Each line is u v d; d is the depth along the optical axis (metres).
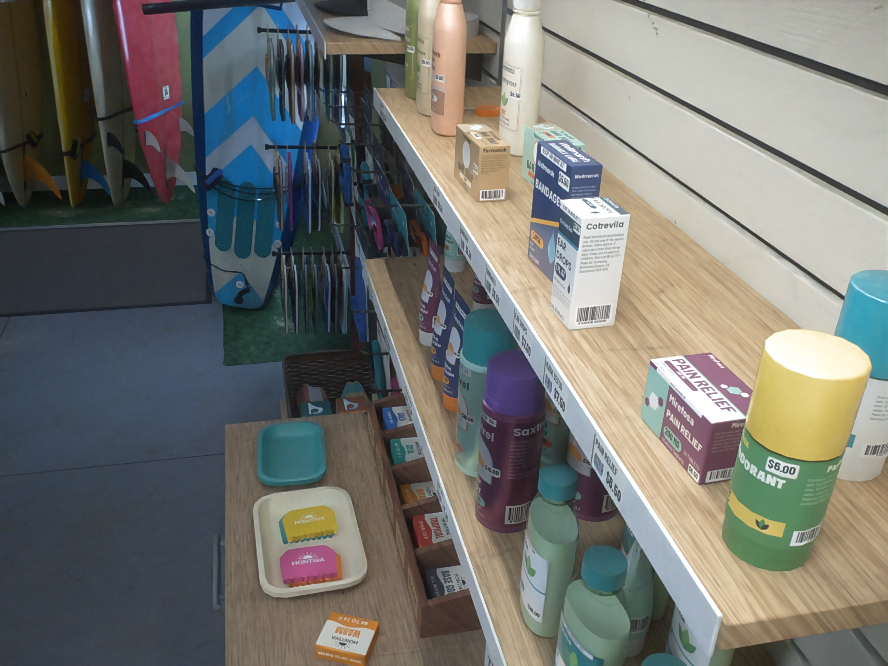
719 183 0.804
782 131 0.704
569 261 0.661
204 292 4.079
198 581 2.456
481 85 1.576
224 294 3.884
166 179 5.028
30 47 4.703
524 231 0.860
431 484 1.475
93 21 4.373
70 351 3.564
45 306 3.899
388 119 1.261
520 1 1.009
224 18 3.366
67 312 3.860
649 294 0.741
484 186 0.922
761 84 0.727
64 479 2.835
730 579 0.443
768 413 0.415
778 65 0.702
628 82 0.977
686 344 0.664
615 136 1.048
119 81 4.717
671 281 0.766
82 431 3.074
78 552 2.542
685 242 0.849
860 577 0.448
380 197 1.924
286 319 3.355
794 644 0.752
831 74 0.657
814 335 0.426
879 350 0.477
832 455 0.414
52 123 5.077
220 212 3.716
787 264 0.719
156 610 2.357
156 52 4.721
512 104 1.055
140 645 2.250
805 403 0.400
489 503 0.898
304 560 1.323
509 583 0.846
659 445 0.545
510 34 1.034
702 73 0.819
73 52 4.555
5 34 4.462
